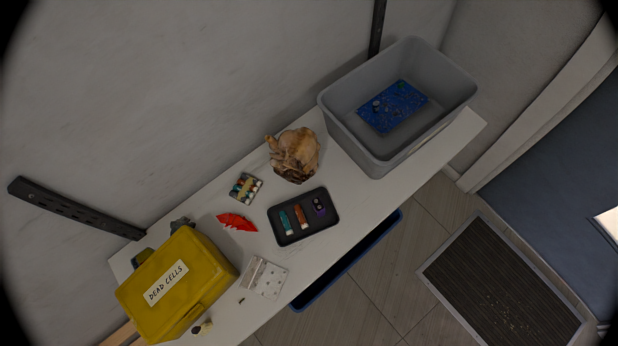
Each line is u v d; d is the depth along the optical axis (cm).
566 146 78.1
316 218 57.3
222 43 39.8
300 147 47.6
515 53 72.7
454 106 62.3
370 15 57.1
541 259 116.2
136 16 29.5
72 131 33.4
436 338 108.3
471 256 119.3
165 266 46.3
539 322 106.1
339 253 54.6
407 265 120.4
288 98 59.5
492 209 126.2
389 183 59.6
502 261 117.5
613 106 59.3
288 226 55.5
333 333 111.9
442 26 83.0
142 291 44.8
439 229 125.4
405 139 63.1
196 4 33.2
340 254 54.5
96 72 30.7
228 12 36.8
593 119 66.2
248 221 57.4
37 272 44.5
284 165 52.9
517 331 105.8
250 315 51.2
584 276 99.3
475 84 54.5
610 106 60.1
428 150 62.0
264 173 62.3
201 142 51.7
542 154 87.3
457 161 123.8
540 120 76.7
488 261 118.0
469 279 115.7
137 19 29.8
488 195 123.5
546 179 91.6
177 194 57.9
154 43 33.2
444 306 112.8
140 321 42.9
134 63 33.2
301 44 50.5
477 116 64.6
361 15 55.3
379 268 120.8
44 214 38.3
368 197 58.7
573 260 100.5
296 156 47.3
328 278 120.1
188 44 36.4
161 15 31.3
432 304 113.6
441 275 117.2
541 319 106.5
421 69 64.2
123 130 38.8
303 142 47.8
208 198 60.9
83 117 33.3
